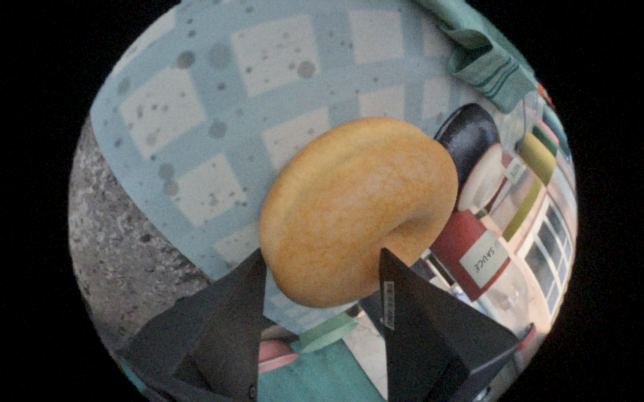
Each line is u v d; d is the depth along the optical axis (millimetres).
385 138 67
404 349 66
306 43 56
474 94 112
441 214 90
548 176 228
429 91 94
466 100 112
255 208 94
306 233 65
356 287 100
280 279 78
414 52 74
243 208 91
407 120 102
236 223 94
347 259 70
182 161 64
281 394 1175
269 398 1156
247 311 77
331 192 62
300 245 67
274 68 59
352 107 83
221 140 67
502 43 64
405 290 72
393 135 68
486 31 60
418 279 73
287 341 1243
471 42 60
